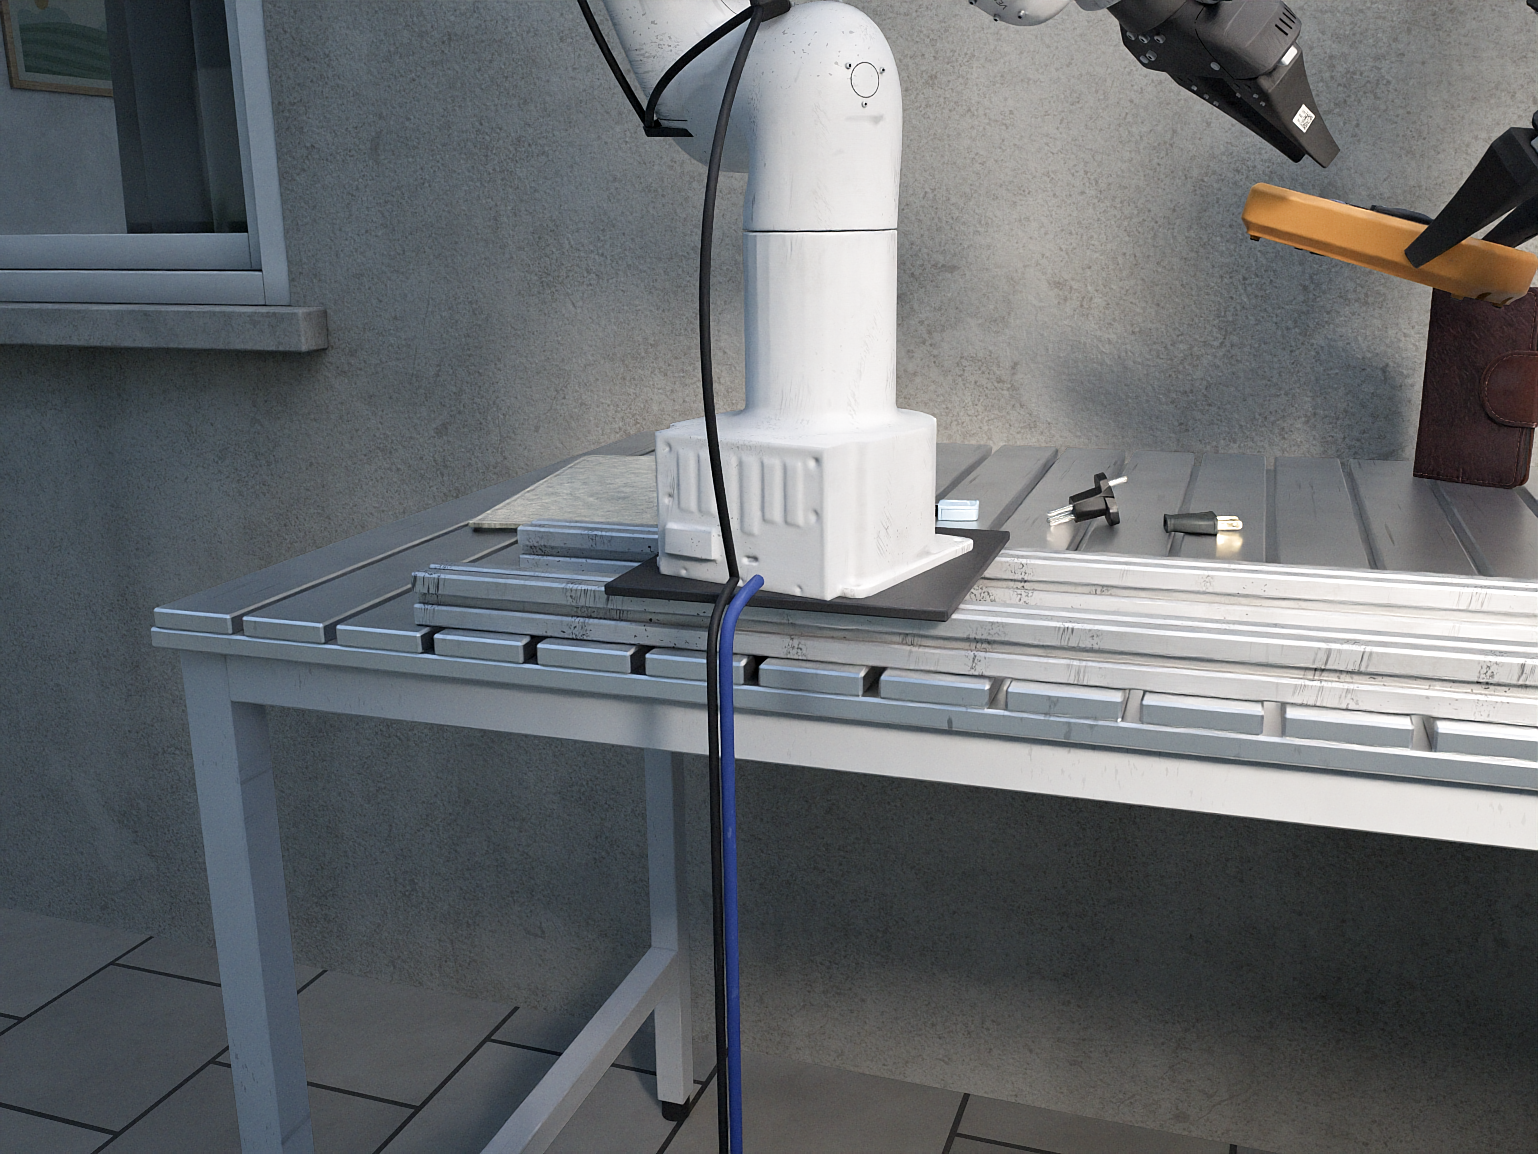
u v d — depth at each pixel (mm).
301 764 1885
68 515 1914
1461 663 614
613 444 1385
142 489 1861
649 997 1494
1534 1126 1459
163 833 1999
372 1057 1755
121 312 1740
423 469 1710
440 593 772
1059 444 1449
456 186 1603
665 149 1511
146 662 1932
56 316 1774
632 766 1714
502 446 1666
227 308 1691
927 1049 1674
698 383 1564
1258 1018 1529
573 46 1517
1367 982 1480
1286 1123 1548
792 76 677
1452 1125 1487
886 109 691
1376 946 1467
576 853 1773
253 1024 892
